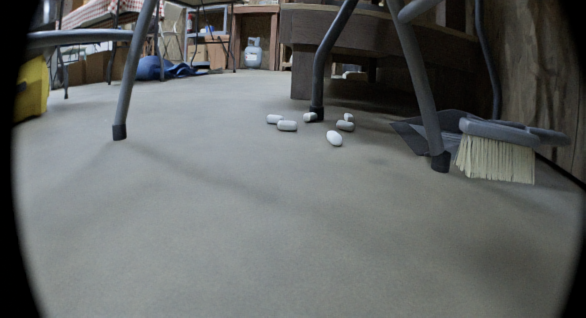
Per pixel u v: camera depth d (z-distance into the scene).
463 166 0.326
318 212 0.213
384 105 0.954
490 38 0.673
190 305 0.114
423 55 0.762
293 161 0.320
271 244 0.170
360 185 0.268
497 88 0.497
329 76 3.009
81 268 0.110
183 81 1.583
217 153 0.327
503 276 0.131
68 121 0.475
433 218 0.209
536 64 0.435
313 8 0.779
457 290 0.128
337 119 0.596
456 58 0.745
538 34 0.408
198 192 0.226
